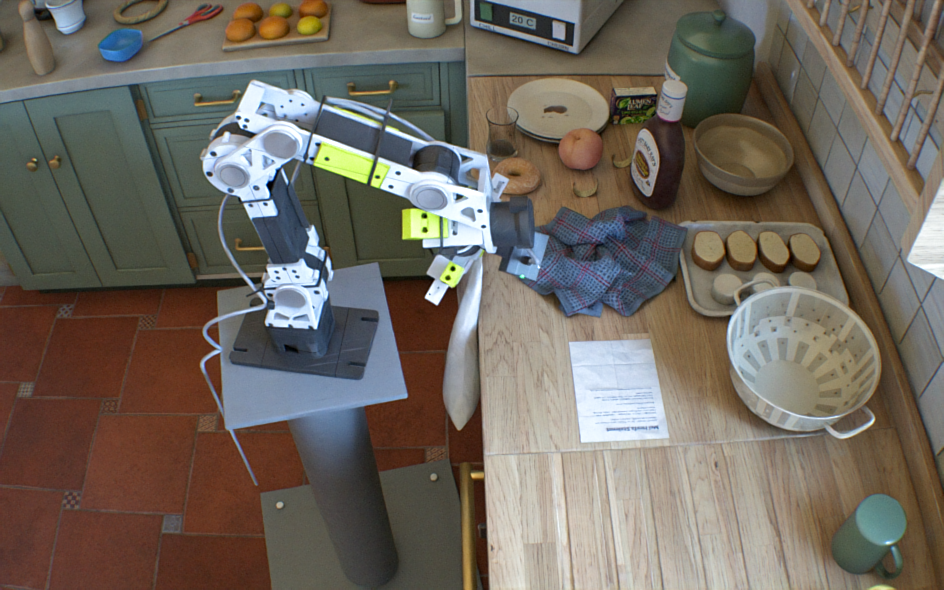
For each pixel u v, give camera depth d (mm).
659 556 1045
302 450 1444
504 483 1121
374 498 1625
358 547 1736
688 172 1528
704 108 1557
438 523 2039
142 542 2004
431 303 2517
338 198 2200
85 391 2313
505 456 1148
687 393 1210
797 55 1525
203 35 1906
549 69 1765
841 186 1380
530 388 1221
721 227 1418
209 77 1906
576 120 1604
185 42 1890
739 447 1147
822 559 1029
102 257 2336
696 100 1548
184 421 2250
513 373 1239
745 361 1215
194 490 2109
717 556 1039
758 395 1073
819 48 936
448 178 972
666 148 1356
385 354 1263
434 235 1032
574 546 1058
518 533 1072
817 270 1361
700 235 1387
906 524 952
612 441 1160
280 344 1231
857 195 1318
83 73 1832
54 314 2509
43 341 2436
